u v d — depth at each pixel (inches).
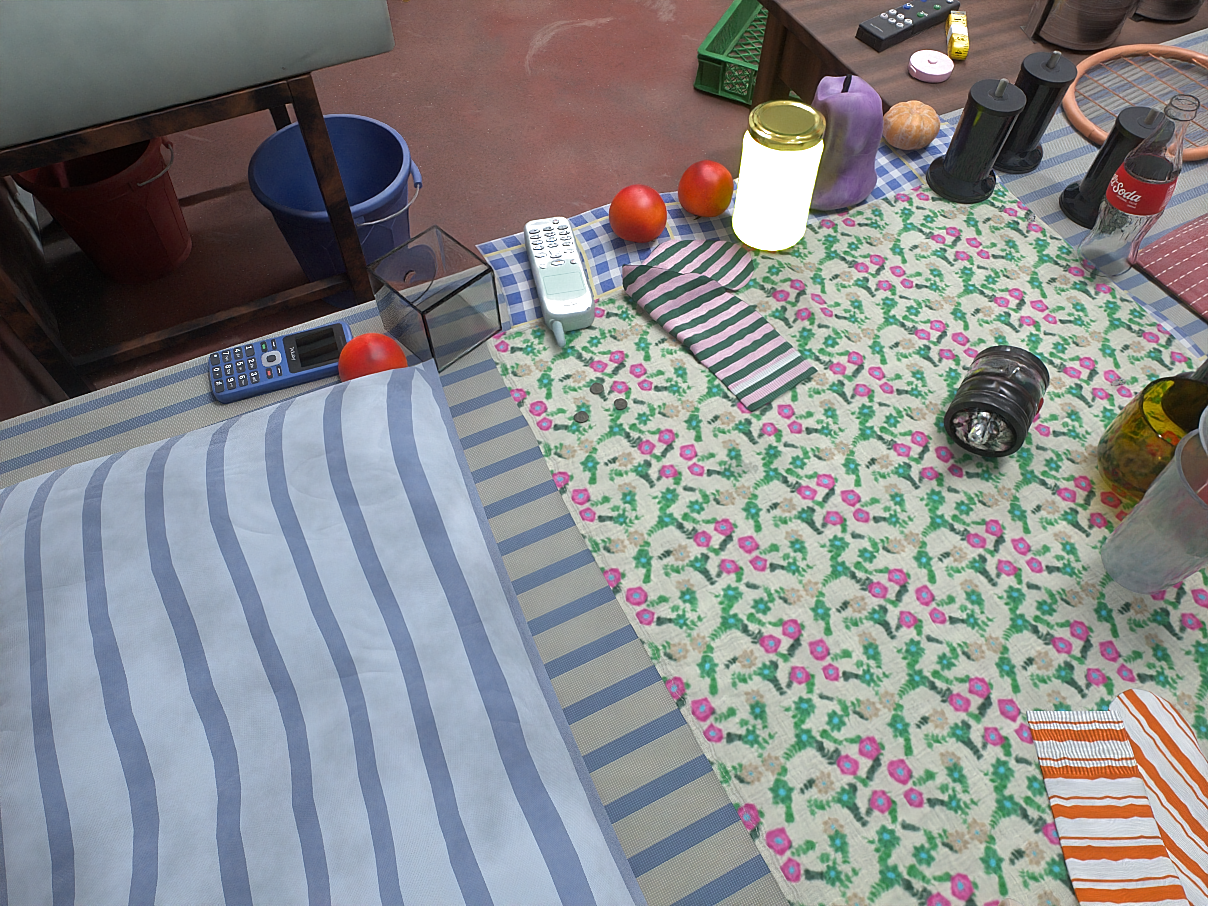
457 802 18.34
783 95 56.64
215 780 18.95
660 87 73.32
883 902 20.91
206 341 56.62
